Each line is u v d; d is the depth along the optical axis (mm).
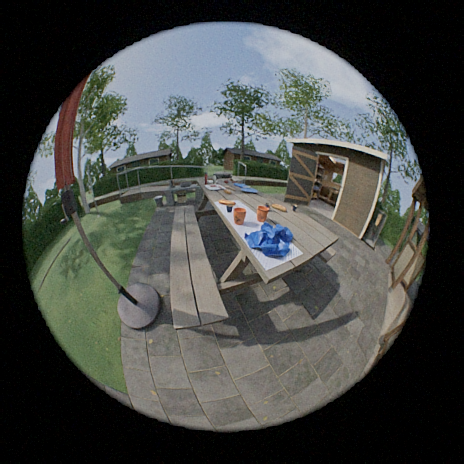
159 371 275
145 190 3653
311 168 2920
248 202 1030
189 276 678
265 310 840
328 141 1876
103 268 436
